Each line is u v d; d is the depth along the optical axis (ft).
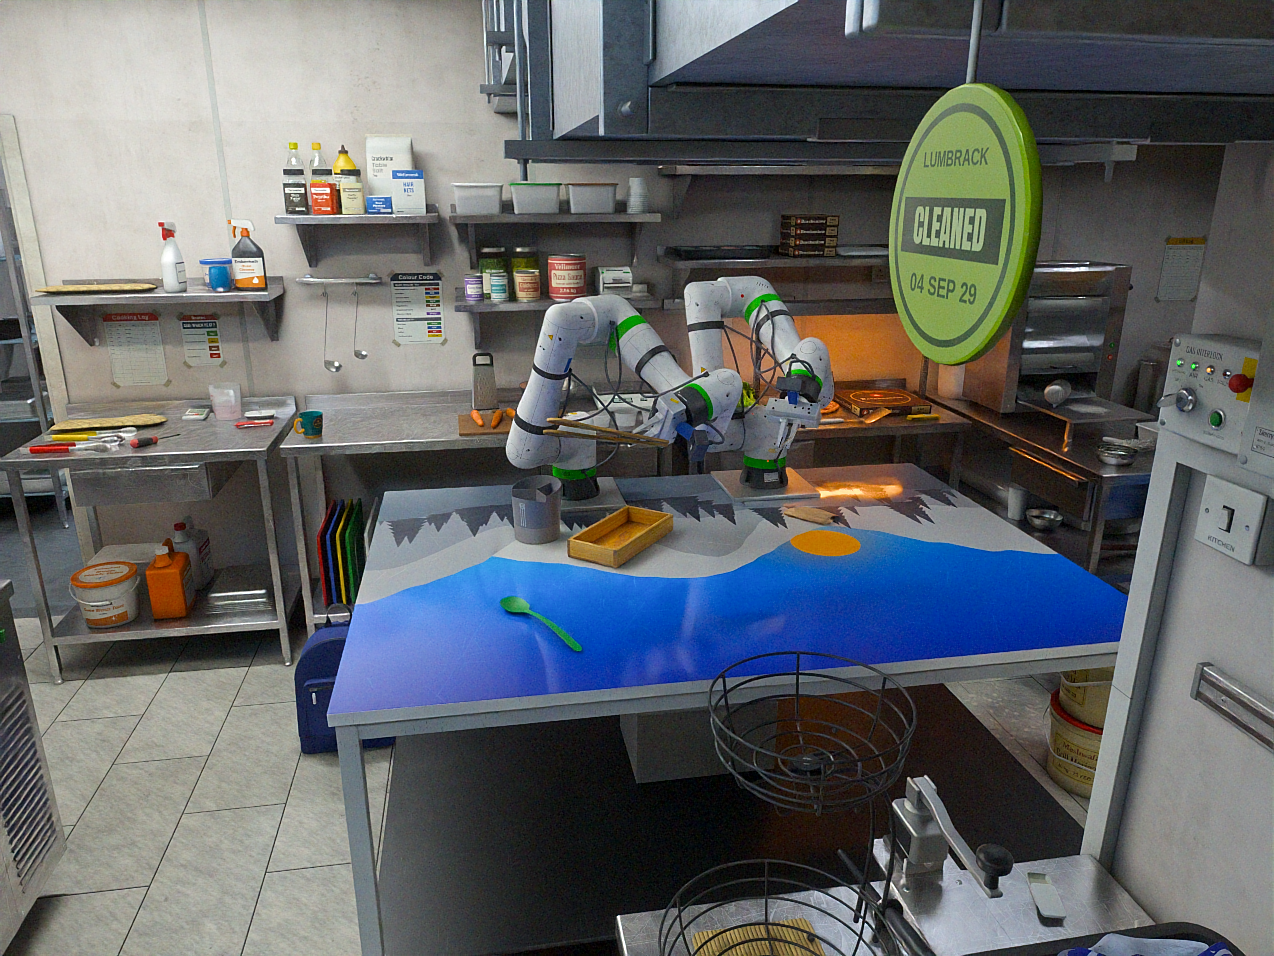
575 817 7.729
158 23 11.047
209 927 7.552
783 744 8.739
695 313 8.935
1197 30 0.673
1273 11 0.679
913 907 4.062
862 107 1.984
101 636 11.156
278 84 11.465
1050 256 13.926
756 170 11.628
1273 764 3.467
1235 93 2.028
